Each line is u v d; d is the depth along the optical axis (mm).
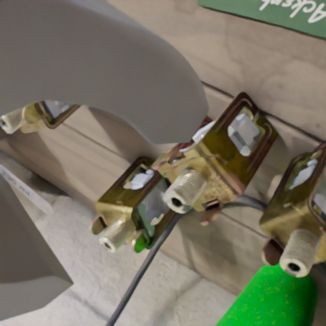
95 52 72
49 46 65
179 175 202
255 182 263
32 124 256
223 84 230
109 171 345
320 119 210
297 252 175
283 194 204
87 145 339
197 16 212
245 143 210
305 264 173
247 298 273
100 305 346
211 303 360
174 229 346
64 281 130
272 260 197
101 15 69
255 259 312
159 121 104
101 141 325
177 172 208
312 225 180
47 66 68
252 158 209
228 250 324
